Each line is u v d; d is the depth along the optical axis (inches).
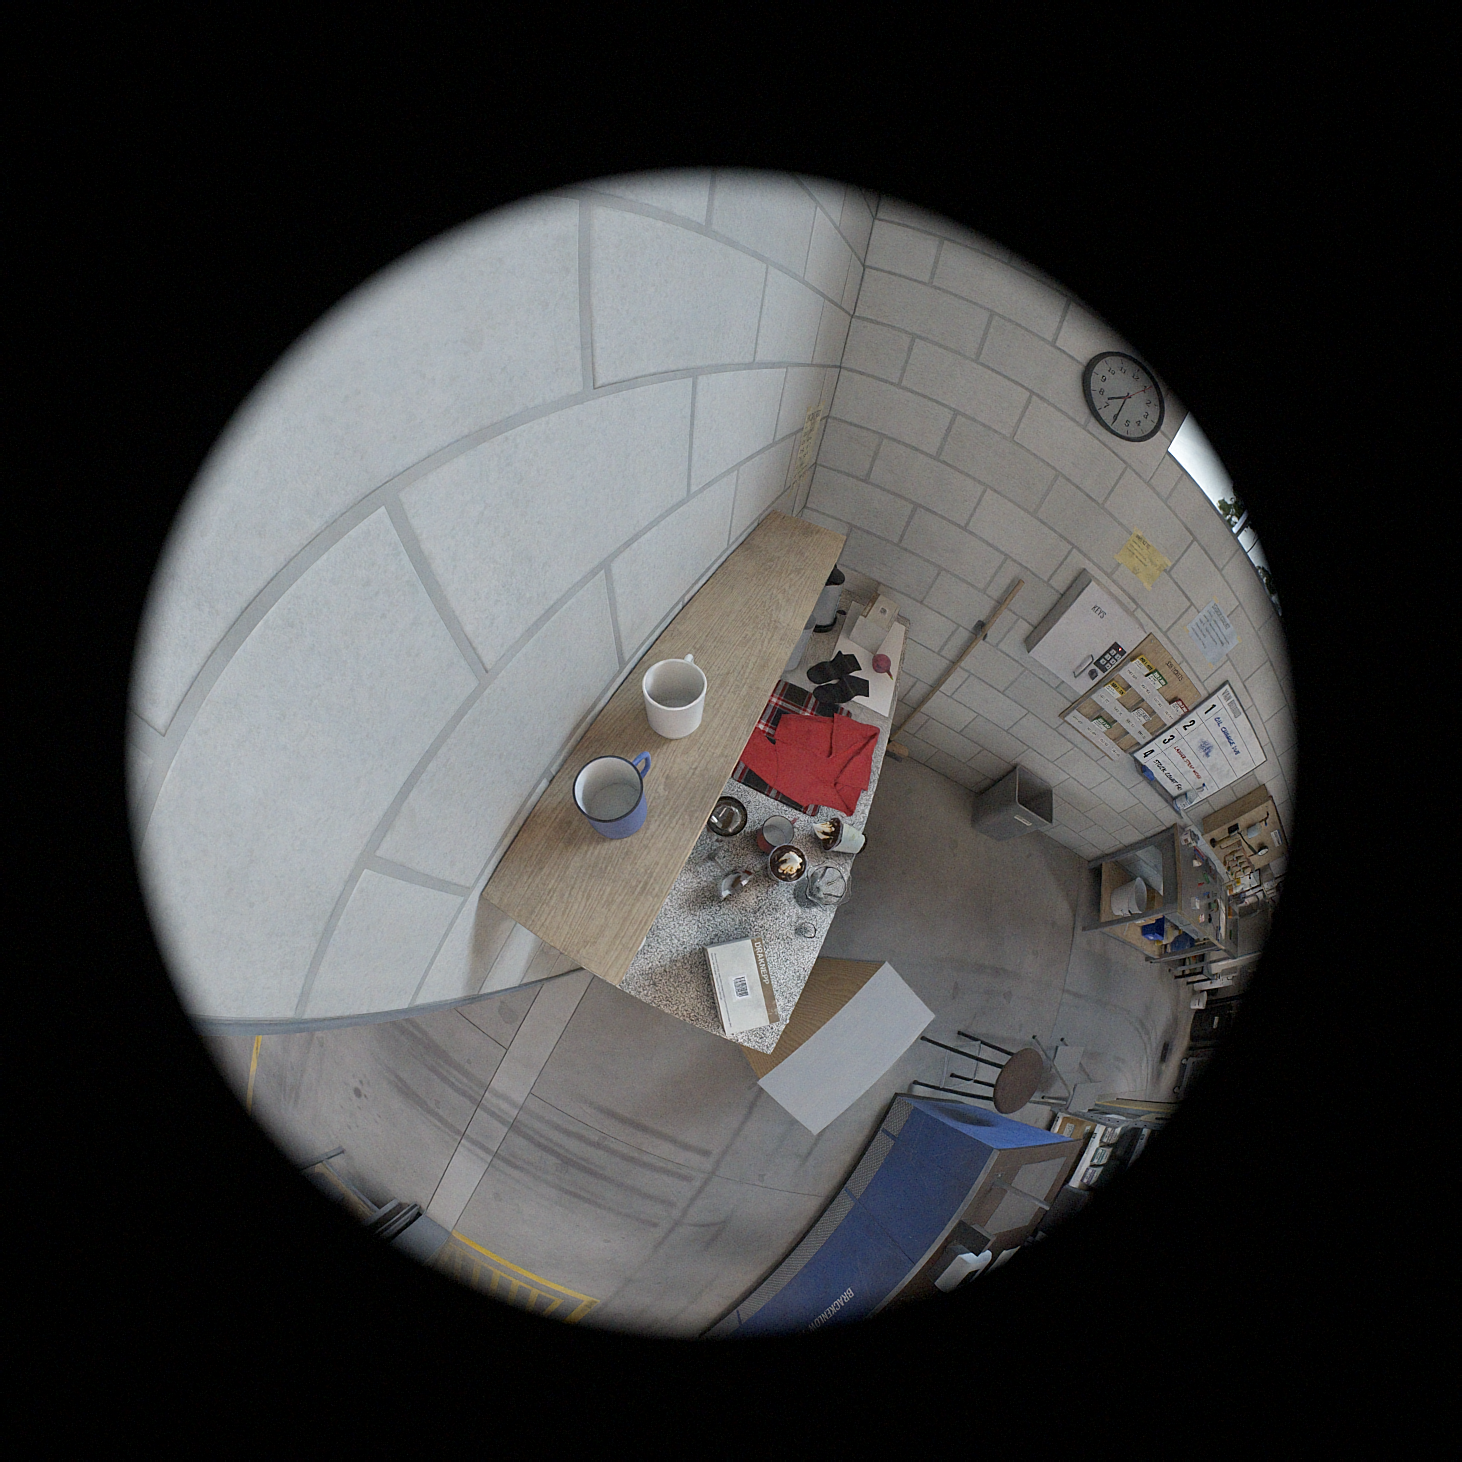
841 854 38.49
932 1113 38.03
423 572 7.56
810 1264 22.77
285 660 4.58
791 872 32.38
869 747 44.15
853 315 21.84
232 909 3.63
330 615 5.38
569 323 5.68
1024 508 31.95
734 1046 56.08
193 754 2.55
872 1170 36.34
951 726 71.59
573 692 18.46
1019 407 21.55
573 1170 39.54
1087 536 28.32
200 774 2.79
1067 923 67.54
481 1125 41.09
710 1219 35.74
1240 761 22.97
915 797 81.67
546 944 28.92
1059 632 39.09
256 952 4.27
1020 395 20.17
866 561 53.04
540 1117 44.82
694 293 7.80
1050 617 40.23
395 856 10.27
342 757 7.14
